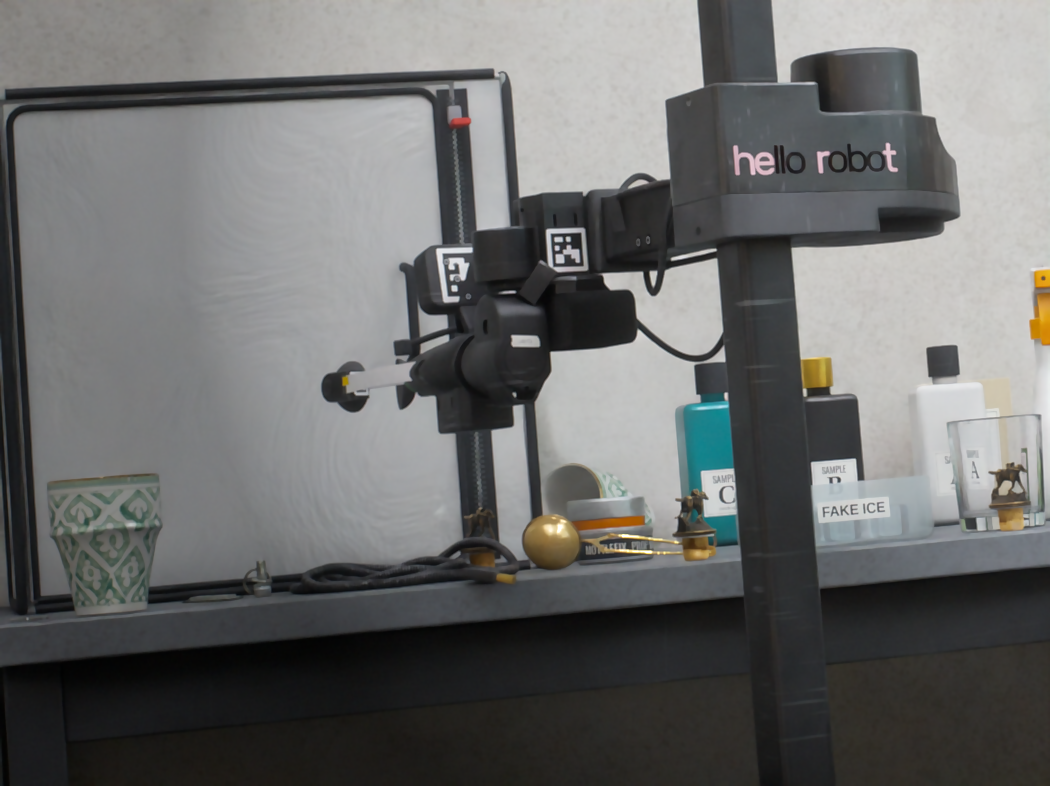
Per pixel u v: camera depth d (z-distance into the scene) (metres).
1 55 2.918
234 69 2.986
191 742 2.901
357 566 2.437
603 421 3.061
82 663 2.208
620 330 2.128
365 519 2.515
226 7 2.990
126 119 2.490
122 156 2.486
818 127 1.928
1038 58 3.252
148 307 2.479
